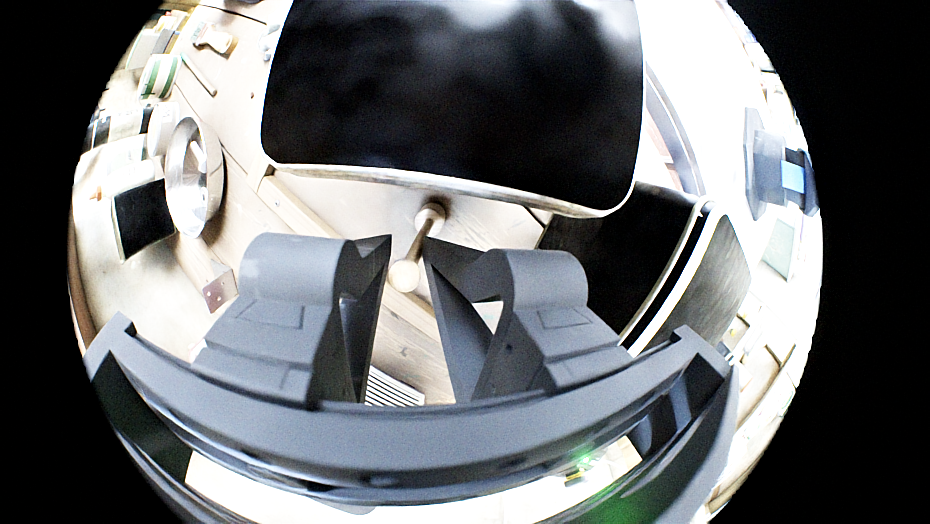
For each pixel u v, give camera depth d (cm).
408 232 19.2
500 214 18.1
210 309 18.5
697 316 5.6
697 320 5.6
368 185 17.9
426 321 20.9
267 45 10.9
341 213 18.9
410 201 18.2
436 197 18.0
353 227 19.3
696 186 16.5
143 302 14.3
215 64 11.9
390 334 23.7
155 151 12.2
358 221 19.1
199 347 11.1
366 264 5.8
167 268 22.1
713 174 13.7
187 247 22.4
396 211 18.6
